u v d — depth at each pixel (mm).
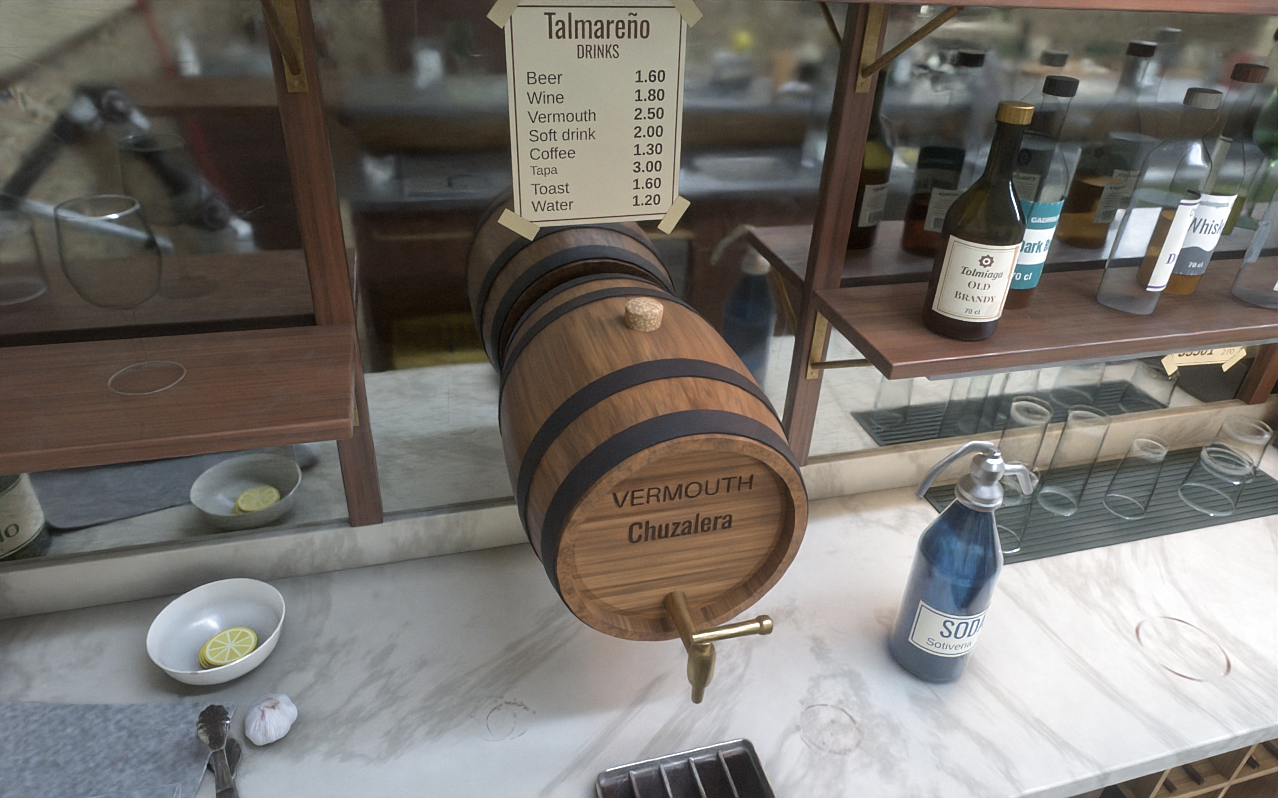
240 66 774
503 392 884
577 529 695
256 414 748
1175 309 1077
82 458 698
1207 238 1069
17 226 788
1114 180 1136
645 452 675
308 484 1017
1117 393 1361
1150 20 1026
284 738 867
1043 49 1004
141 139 781
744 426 710
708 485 736
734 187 979
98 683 912
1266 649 1055
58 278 821
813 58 927
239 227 845
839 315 1006
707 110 922
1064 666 1012
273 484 1003
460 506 1099
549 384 781
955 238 916
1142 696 979
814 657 1002
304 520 1041
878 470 1274
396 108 830
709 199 977
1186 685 997
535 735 888
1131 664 1021
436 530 1093
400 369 975
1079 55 1022
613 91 881
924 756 892
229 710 889
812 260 1059
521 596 1061
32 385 767
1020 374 1274
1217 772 1130
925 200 1064
